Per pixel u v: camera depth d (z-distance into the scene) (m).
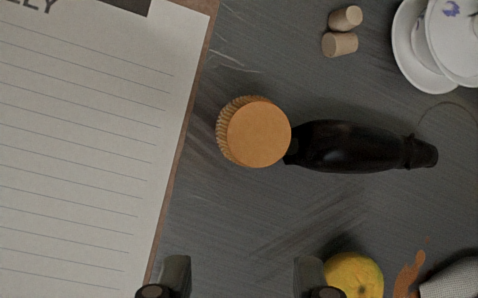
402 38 0.534
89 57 0.423
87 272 0.420
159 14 0.445
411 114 0.548
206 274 0.463
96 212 0.423
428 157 0.495
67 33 0.417
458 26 0.474
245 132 0.419
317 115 0.506
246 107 0.416
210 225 0.465
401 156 0.469
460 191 0.572
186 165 0.457
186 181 0.457
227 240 0.470
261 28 0.485
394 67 0.541
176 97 0.449
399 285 0.539
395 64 0.541
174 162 0.449
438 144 0.561
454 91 0.571
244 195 0.477
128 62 0.434
